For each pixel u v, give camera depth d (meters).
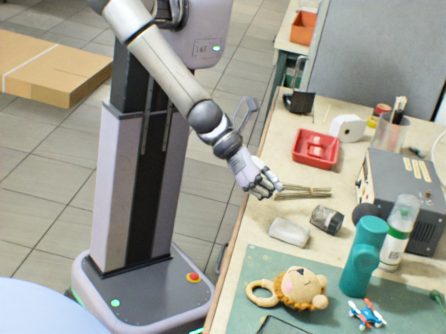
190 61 1.548
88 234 2.594
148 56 1.149
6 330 0.696
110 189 1.853
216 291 1.060
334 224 1.253
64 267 2.392
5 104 3.469
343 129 1.641
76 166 3.039
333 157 1.535
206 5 1.487
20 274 2.316
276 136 1.629
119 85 1.723
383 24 1.948
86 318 0.806
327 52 2.022
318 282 1.038
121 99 1.728
